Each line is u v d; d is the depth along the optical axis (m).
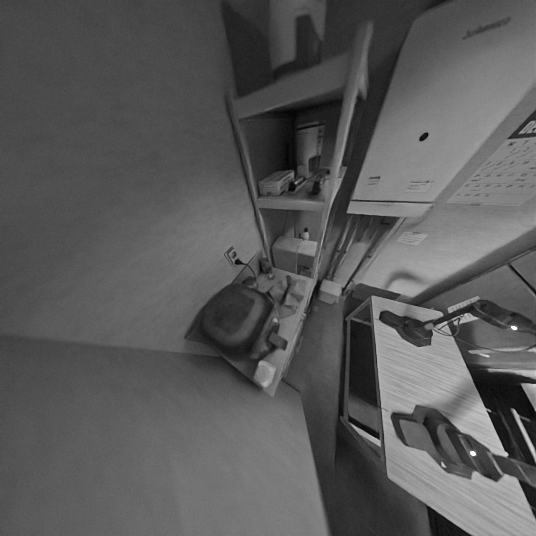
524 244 0.729
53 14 0.165
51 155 0.188
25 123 0.168
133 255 0.299
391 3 0.456
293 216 1.251
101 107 0.212
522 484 0.503
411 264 1.118
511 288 0.652
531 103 0.469
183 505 0.140
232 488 0.181
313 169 0.722
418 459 0.528
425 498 0.473
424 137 0.510
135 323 0.340
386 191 0.685
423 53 0.401
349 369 1.272
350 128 0.713
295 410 0.646
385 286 1.437
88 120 0.206
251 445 0.273
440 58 0.395
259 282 0.825
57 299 0.225
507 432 0.572
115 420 0.175
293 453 0.328
